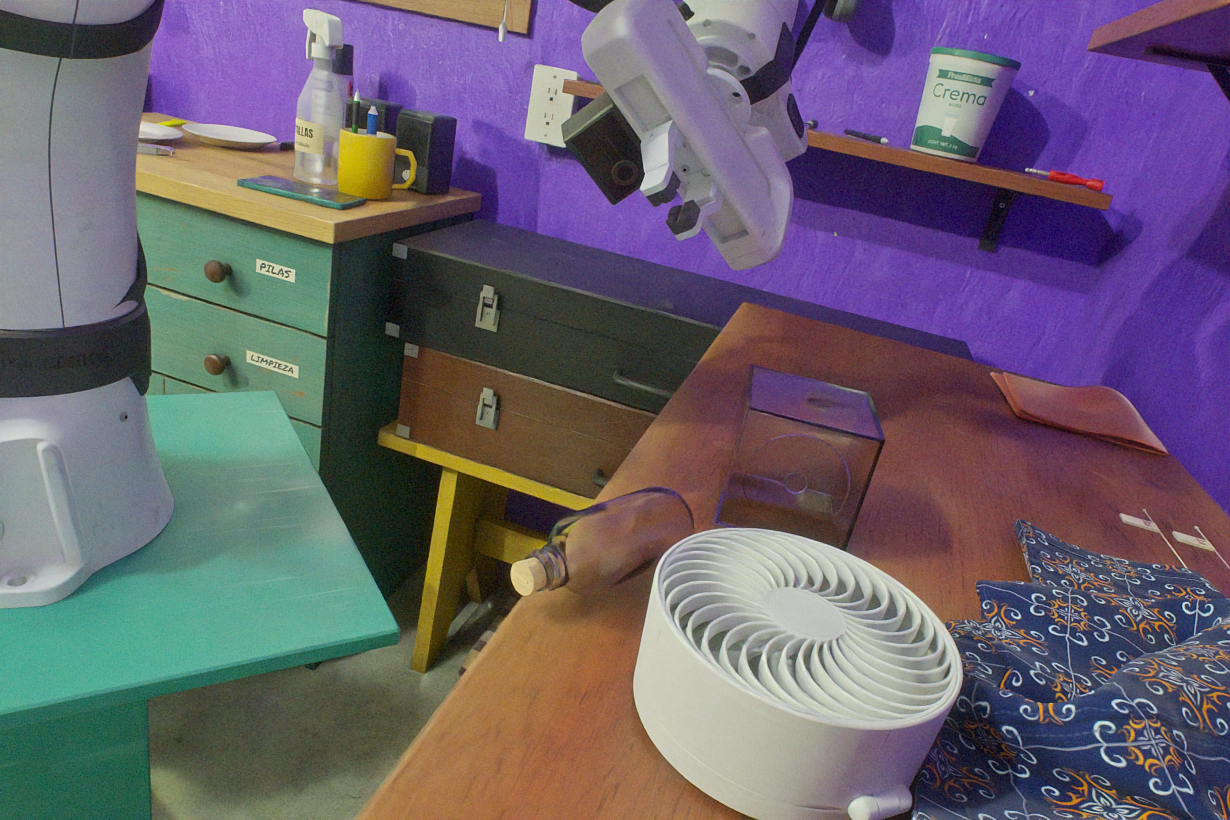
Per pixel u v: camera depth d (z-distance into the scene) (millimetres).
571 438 1197
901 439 668
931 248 1281
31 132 371
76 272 418
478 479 1414
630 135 600
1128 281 1082
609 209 1418
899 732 271
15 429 423
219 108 1591
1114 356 1051
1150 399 906
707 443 587
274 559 508
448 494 1329
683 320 1092
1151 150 1147
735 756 282
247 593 475
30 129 370
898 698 287
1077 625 392
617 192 628
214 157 1308
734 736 280
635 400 1149
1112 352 1062
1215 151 933
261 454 621
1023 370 1296
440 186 1369
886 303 1328
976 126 1103
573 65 1359
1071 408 820
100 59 360
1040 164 1199
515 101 1408
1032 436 738
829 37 1231
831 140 1128
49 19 324
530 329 1160
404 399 1264
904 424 703
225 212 1111
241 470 595
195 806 1132
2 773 513
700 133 518
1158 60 757
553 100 1348
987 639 406
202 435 630
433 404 1251
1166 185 1051
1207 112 990
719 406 660
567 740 309
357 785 1211
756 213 562
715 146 531
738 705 275
